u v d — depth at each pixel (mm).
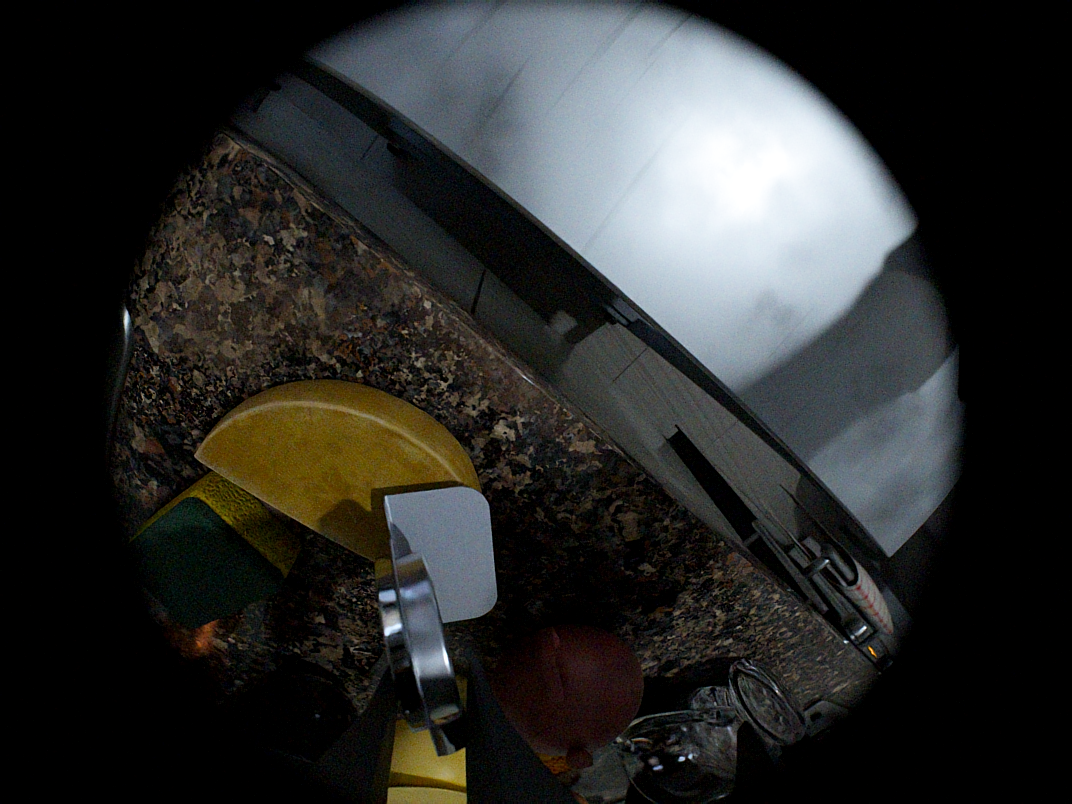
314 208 132
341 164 499
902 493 244
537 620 252
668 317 171
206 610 182
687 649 289
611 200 147
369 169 683
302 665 255
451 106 127
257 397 144
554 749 208
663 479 231
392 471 155
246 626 236
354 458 150
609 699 206
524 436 185
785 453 389
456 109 127
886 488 239
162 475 177
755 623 283
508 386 172
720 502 709
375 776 71
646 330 800
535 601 242
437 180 885
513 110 129
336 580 220
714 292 167
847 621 500
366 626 241
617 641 233
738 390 191
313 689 229
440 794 266
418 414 164
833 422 207
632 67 125
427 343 160
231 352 153
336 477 152
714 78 127
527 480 197
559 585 237
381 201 498
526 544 218
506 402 176
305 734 196
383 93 122
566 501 206
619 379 1171
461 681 281
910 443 222
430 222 720
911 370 196
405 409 159
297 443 144
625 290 164
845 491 235
